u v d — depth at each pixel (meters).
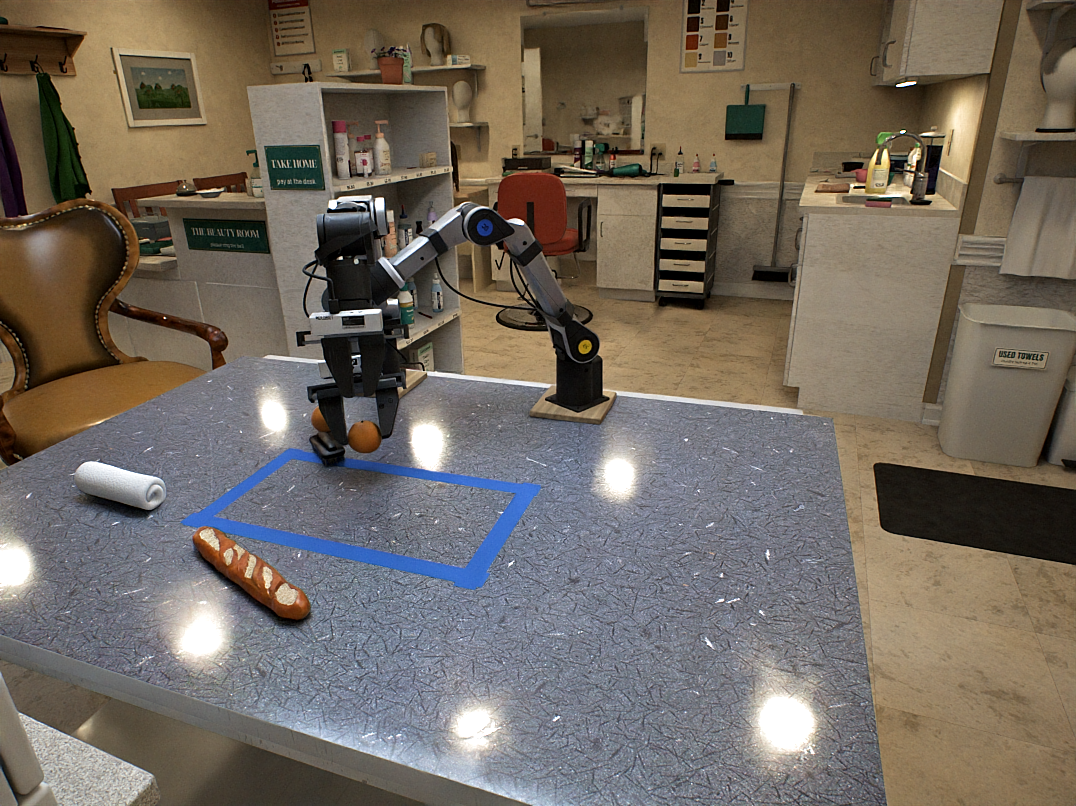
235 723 0.671
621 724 0.637
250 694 0.682
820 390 3.118
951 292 2.766
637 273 4.879
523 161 5.137
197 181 5.186
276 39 5.764
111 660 0.730
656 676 0.690
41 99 4.078
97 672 0.727
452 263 3.296
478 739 0.626
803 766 0.589
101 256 2.045
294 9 5.601
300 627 0.771
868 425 2.988
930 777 1.420
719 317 4.576
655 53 4.696
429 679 0.695
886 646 1.772
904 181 3.481
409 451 1.168
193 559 0.897
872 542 2.194
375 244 1.244
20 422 1.674
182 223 2.877
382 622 0.775
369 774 0.643
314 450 1.182
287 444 1.207
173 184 5.015
